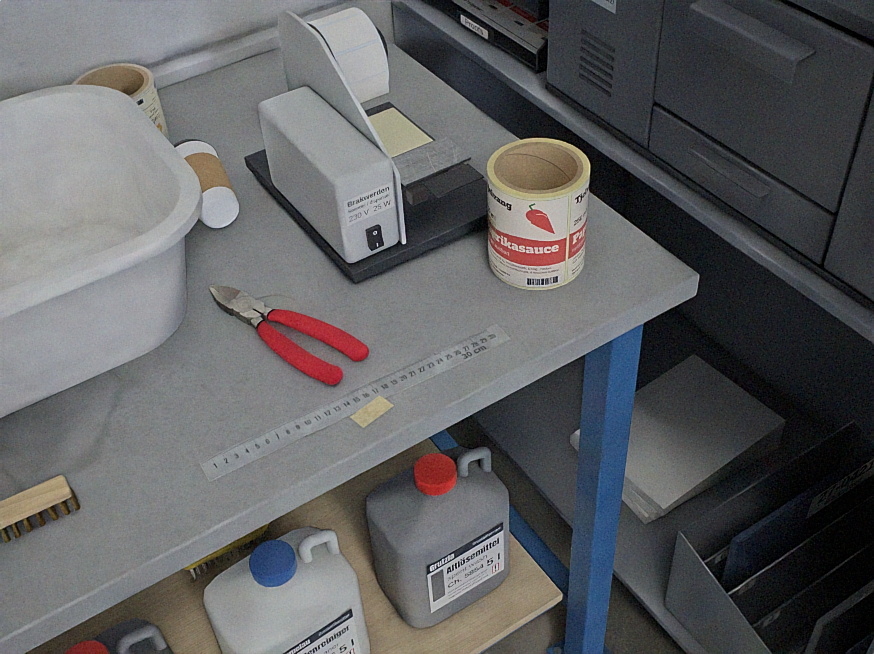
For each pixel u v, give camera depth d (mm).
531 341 995
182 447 920
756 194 1002
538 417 1886
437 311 1032
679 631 1567
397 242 1078
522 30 1367
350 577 1368
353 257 1047
